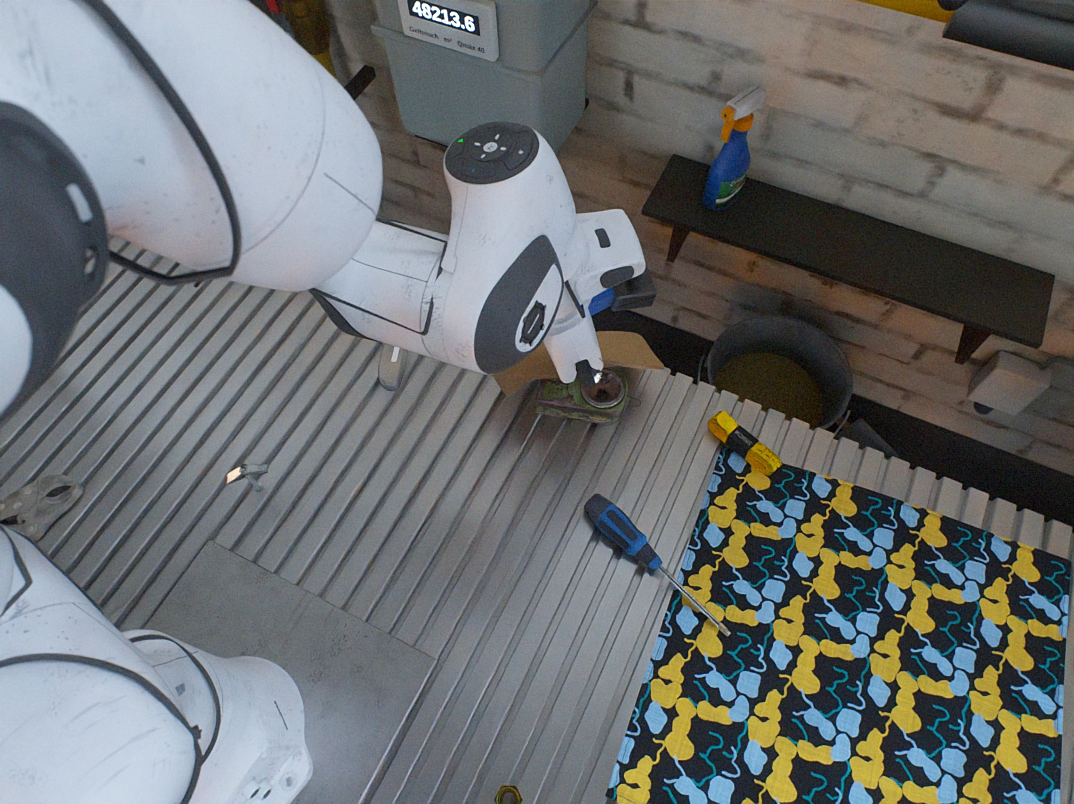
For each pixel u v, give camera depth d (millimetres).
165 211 266
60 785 357
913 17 1019
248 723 627
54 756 361
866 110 1161
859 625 775
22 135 203
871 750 716
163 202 261
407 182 1849
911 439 1683
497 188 496
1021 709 732
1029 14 801
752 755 716
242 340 967
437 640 775
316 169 297
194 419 922
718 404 909
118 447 906
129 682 403
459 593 799
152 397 927
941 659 757
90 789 359
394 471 871
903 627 773
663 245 1614
